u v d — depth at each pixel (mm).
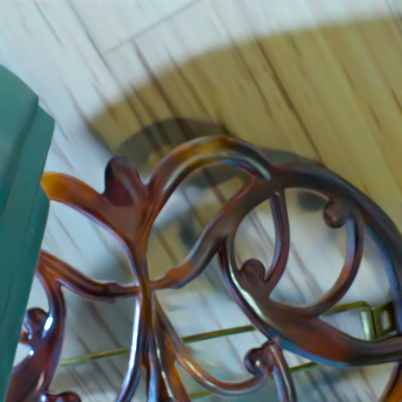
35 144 104
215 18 128
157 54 129
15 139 100
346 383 149
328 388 149
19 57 127
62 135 132
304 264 141
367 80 132
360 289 144
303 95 132
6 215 87
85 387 145
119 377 145
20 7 125
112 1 126
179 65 130
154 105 131
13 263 82
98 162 133
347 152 136
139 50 128
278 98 132
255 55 130
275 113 133
